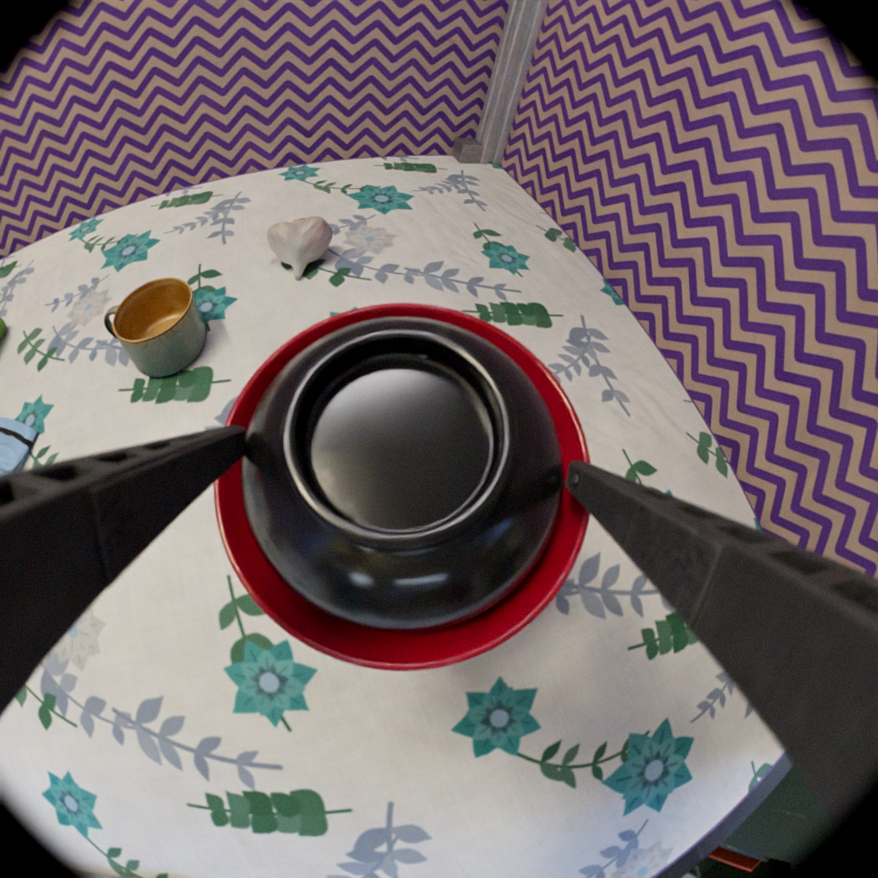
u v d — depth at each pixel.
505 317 0.415
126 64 0.266
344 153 0.540
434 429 0.097
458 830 0.191
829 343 0.237
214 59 0.325
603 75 0.346
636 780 0.216
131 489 0.051
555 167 0.497
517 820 0.198
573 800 0.207
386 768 0.210
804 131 0.180
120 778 0.161
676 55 0.249
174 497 0.065
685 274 0.370
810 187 0.202
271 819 0.176
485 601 0.095
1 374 0.284
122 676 0.201
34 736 0.150
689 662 0.268
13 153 0.258
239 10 0.277
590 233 0.486
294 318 0.372
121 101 0.307
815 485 0.275
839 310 0.219
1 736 0.135
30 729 0.151
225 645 0.231
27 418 0.271
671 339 0.418
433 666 0.098
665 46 0.253
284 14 0.307
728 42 0.191
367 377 0.101
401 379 0.101
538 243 0.499
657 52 0.266
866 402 0.212
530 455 0.095
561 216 0.526
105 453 0.055
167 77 0.314
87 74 0.244
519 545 0.093
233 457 0.094
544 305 0.436
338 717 0.223
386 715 0.228
